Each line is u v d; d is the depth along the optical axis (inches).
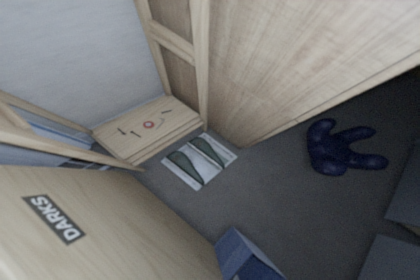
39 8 11.40
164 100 27.99
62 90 17.55
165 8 14.52
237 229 26.42
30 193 8.86
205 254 18.95
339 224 29.57
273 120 17.65
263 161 32.93
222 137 33.94
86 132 23.23
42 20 12.00
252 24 10.60
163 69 22.55
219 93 20.43
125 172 25.68
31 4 11.00
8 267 5.08
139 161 23.83
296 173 32.92
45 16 11.93
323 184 32.78
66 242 7.78
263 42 11.12
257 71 13.54
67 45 14.35
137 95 26.56
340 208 31.02
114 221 12.05
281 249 26.14
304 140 37.17
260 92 15.38
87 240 8.78
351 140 34.02
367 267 25.71
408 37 6.78
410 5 6.12
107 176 18.87
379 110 46.74
